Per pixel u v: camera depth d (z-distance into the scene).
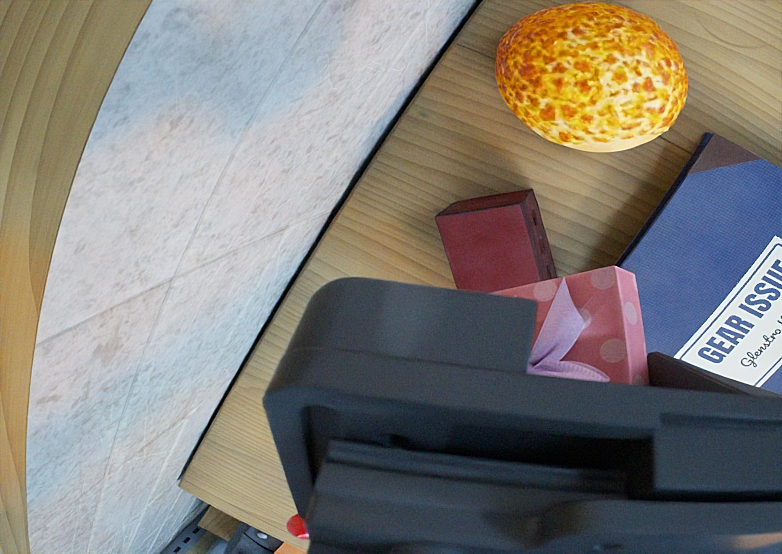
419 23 0.290
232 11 0.151
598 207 0.360
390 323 0.054
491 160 0.368
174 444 0.492
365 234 0.415
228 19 0.153
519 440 0.053
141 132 0.161
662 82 0.270
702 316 0.344
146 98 0.150
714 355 0.350
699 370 0.131
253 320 0.442
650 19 0.273
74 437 0.267
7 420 0.154
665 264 0.338
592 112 0.284
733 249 0.321
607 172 0.349
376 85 0.311
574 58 0.271
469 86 0.351
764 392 0.107
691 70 0.305
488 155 0.367
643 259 0.342
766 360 0.340
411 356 0.051
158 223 0.211
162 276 0.247
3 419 0.151
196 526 1.086
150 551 0.844
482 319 0.054
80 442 0.279
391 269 0.420
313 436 0.059
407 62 0.320
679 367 0.139
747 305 0.331
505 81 0.305
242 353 0.484
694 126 0.320
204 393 0.459
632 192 0.349
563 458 0.055
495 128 0.358
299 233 0.389
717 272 0.330
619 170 0.346
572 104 0.285
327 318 0.054
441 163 0.378
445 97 0.359
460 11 0.325
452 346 0.052
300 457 0.059
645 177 0.343
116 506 0.439
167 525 0.810
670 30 0.298
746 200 0.307
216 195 0.242
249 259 0.337
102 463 0.335
